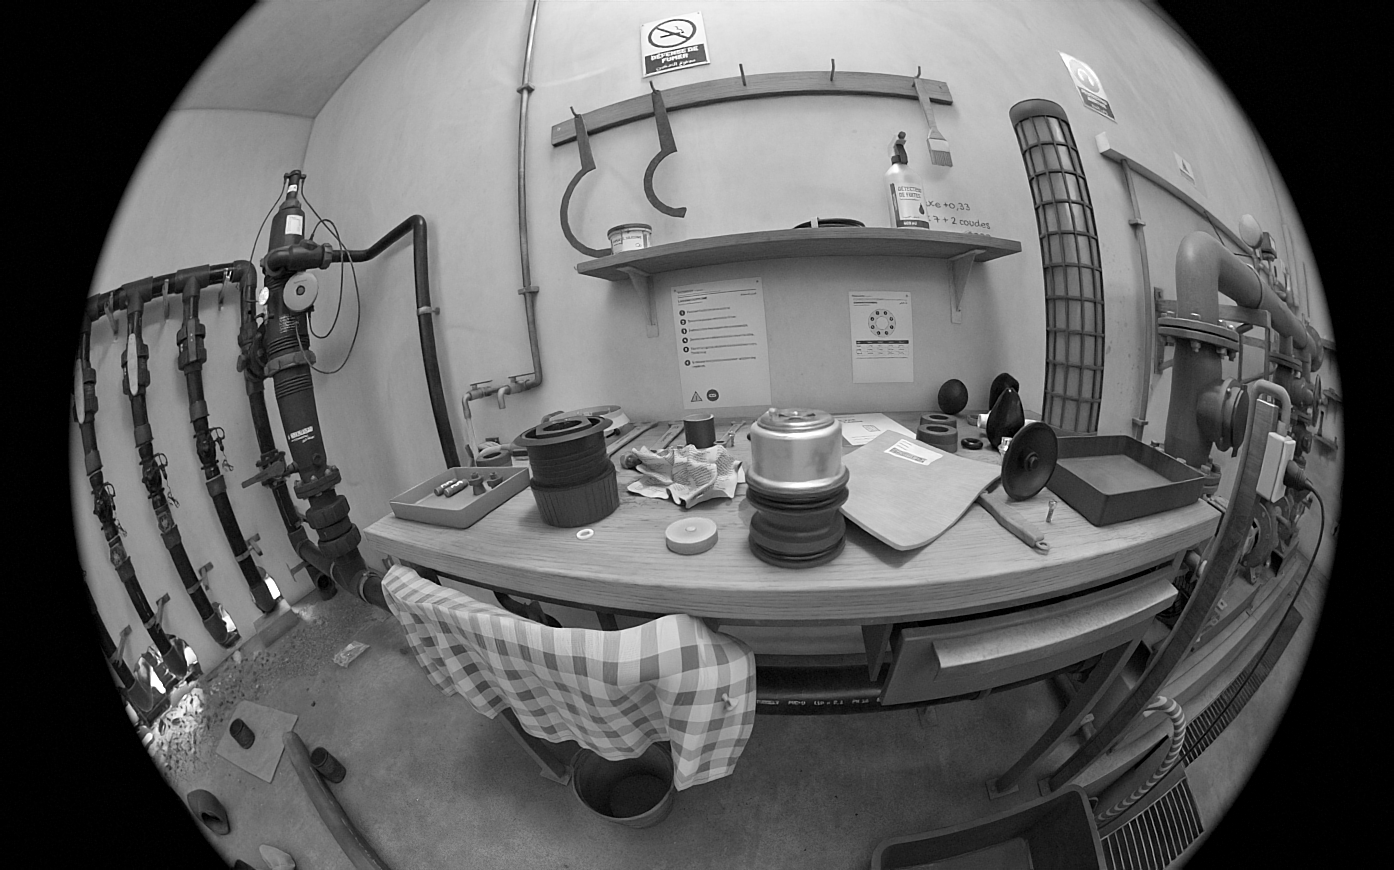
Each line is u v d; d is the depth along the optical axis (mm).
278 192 750
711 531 338
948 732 654
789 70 553
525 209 772
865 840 437
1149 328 477
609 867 422
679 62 583
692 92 604
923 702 521
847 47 490
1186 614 184
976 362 705
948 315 689
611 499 419
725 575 292
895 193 546
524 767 677
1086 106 309
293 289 596
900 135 470
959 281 632
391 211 856
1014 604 262
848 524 345
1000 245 478
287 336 645
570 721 303
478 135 725
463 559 342
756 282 760
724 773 283
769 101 599
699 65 583
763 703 589
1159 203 323
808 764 684
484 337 937
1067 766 325
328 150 788
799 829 507
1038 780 382
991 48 354
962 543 277
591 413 759
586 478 391
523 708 311
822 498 271
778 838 492
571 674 270
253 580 785
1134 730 256
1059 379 437
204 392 603
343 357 1125
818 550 285
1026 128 299
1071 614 230
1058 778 330
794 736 778
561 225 737
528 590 330
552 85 645
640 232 668
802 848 455
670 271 788
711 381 852
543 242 815
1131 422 605
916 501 357
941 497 348
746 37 527
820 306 750
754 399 846
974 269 637
